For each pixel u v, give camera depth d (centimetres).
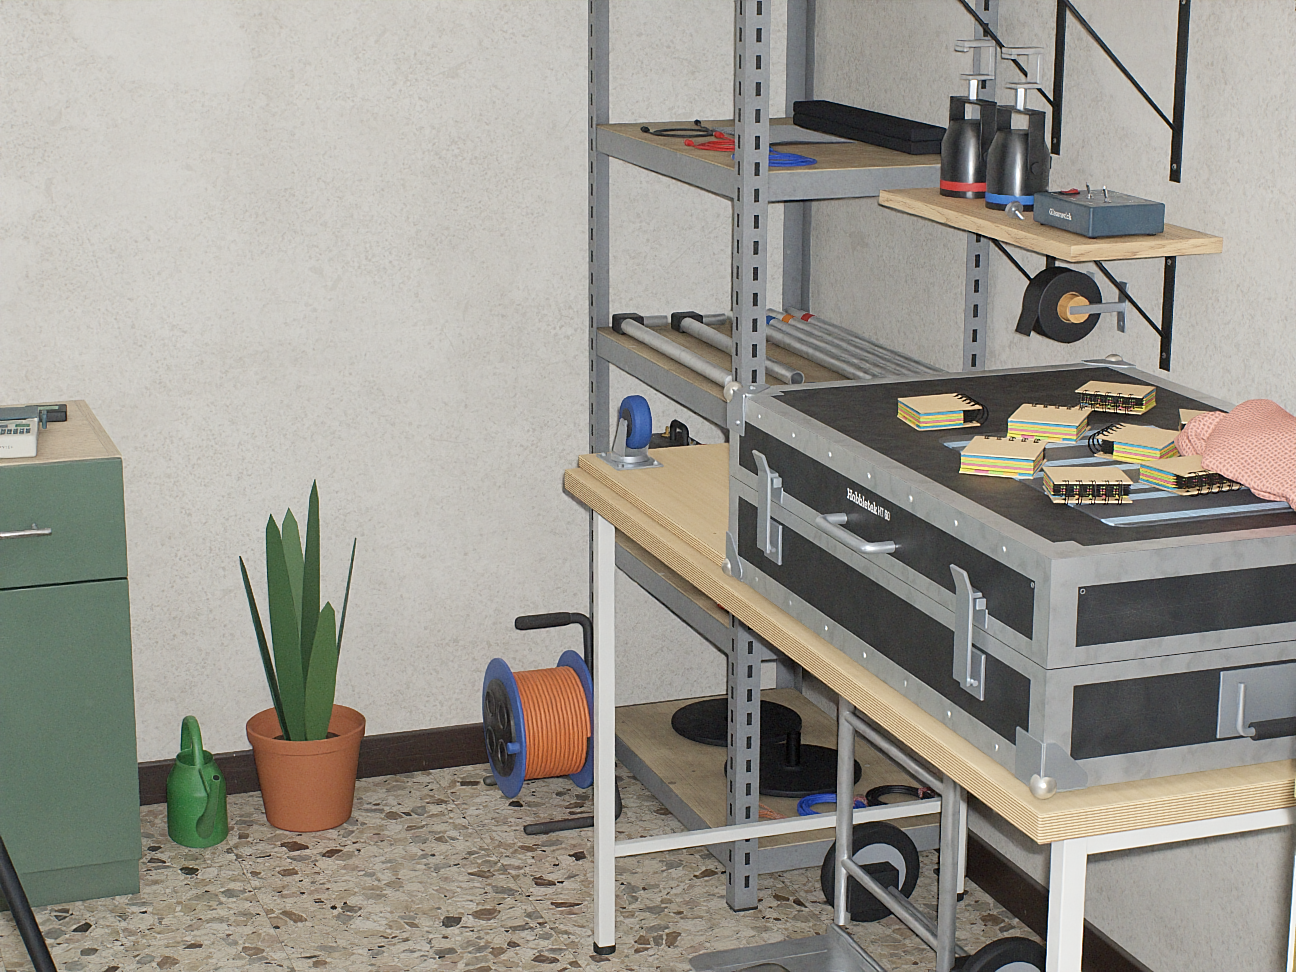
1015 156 338.9
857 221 422.8
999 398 292.8
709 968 367.1
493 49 421.2
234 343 417.7
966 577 238.2
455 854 409.4
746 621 294.6
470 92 421.6
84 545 371.8
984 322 378.0
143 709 427.1
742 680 378.1
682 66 433.4
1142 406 283.9
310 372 423.4
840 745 369.3
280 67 409.6
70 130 400.4
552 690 420.8
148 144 405.2
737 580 302.4
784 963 368.8
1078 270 354.1
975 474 257.1
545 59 424.7
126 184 405.5
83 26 397.4
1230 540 232.5
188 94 405.5
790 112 434.5
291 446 425.3
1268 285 310.2
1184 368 330.0
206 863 405.5
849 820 371.9
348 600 435.3
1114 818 232.2
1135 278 339.7
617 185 434.4
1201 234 321.1
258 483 424.8
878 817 383.9
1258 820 240.4
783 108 441.7
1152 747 234.9
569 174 431.0
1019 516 240.9
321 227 418.2
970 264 374.9
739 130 359.2
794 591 283.9
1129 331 342.4
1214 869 333.1
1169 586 231.3
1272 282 309.3
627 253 438.0
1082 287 342.8
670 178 437.5
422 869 403.4
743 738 380.5
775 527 286.6
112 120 402.3
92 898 391.3
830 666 272.1
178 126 406.2
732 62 436.4
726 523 320.3
